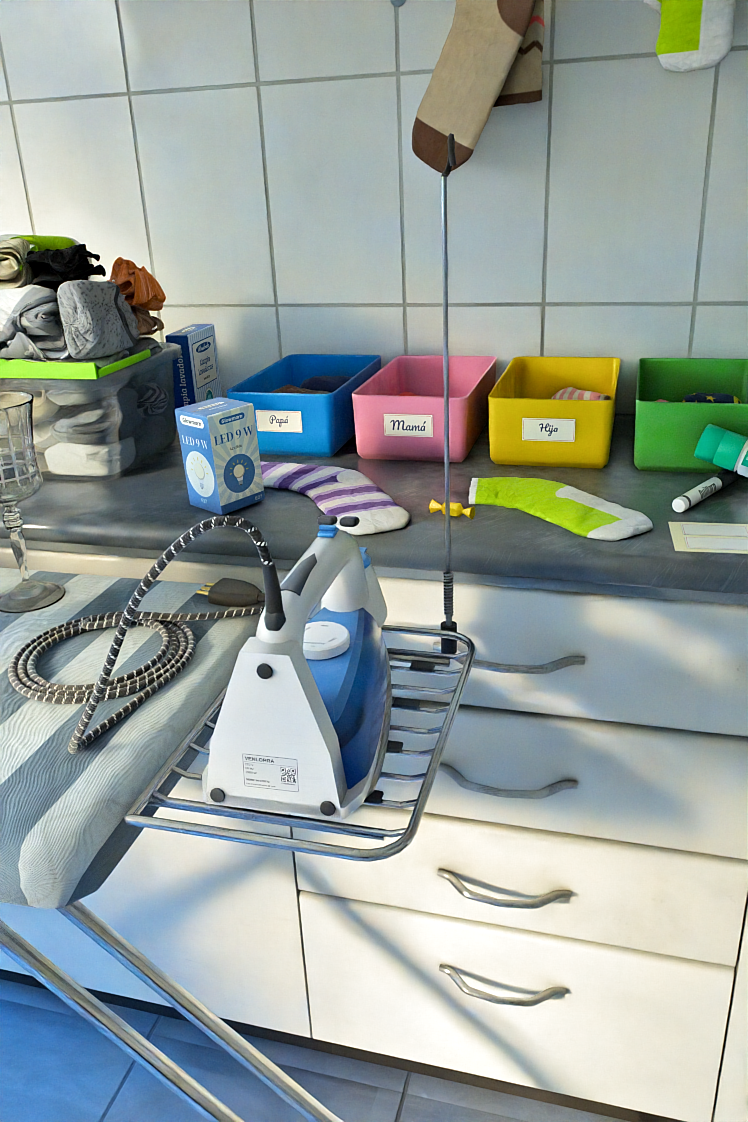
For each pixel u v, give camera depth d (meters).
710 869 0.987
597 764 0.974
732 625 0.871
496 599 0.928
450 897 1.105
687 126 1.157
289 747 0.606
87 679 0.798
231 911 1.221
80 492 1.099
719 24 1.033
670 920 1.029
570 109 1.185
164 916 1.262
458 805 1.046
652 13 1.119
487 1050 1.193
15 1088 1.361
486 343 1.335
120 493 1.089
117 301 1.088
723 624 0.873
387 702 0.750
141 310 1.215
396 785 1.059
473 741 1.005
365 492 1.027
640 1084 1.143
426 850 1.086
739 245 1.194
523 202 1.245
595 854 1.021
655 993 1.078
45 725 0.734
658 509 0.963
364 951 1.183
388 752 0.710
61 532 1.015
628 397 1.310
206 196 1.361
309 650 0.695
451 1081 1.341
